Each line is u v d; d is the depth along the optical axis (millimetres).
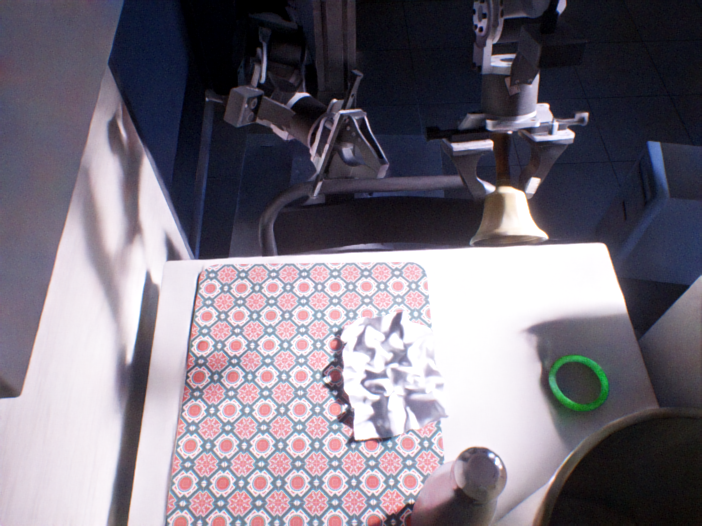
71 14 310
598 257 873
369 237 1021
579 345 799
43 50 278
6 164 243
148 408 760
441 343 803
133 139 856
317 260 877
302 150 1354
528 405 755
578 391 764
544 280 854
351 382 765
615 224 1652
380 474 710
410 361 768
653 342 879
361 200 936
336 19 859
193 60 1936
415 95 2123
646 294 1678
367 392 761
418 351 783
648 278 1691
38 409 555
